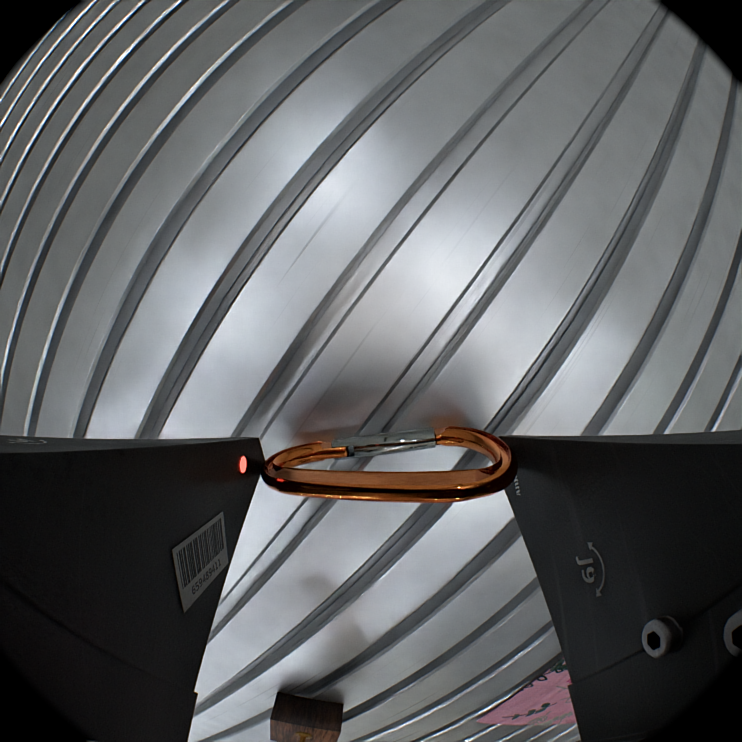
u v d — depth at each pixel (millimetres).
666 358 111
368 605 127
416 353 113
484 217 107
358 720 144
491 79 99
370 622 129
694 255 106
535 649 132
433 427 116
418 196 118
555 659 137
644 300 108
